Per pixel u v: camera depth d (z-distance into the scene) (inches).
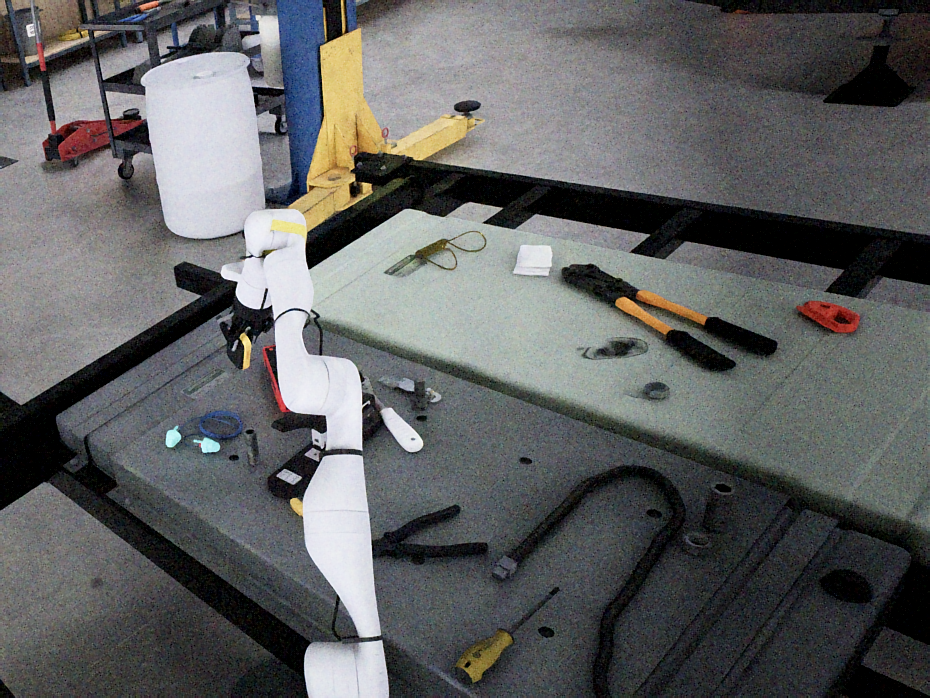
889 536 48.76
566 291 73.22
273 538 56.42
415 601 49.68
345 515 46.37
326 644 45.74
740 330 62.47
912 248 72.86
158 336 81.00
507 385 65.44
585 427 58.50
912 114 131.40
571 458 56.37
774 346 60.33
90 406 74.96
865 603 43.66
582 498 53.31
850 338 60.34
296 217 55.98
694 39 180.64
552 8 223.99
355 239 94.62
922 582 46.90
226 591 58.00
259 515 58.51
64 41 296.55
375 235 89.91
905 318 60.78
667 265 73.06
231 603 58.25
